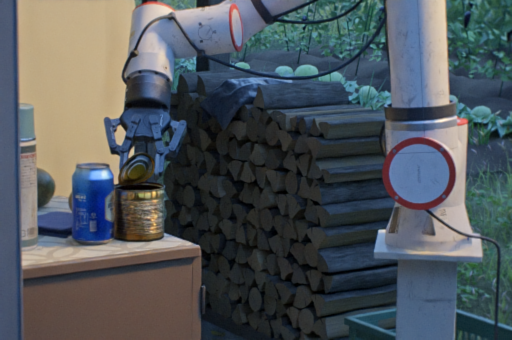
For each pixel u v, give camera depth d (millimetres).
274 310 4401
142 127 2324
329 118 4160
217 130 4597
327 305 4171
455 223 2423
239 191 4523
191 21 2373
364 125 4131
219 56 4988
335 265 4147
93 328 2171
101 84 2781
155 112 2339
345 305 4221
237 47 2381
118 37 2788
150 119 2322
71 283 2139
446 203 2417
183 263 2241
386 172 2277
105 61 2779
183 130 2321
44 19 2691
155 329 2231
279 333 4375
